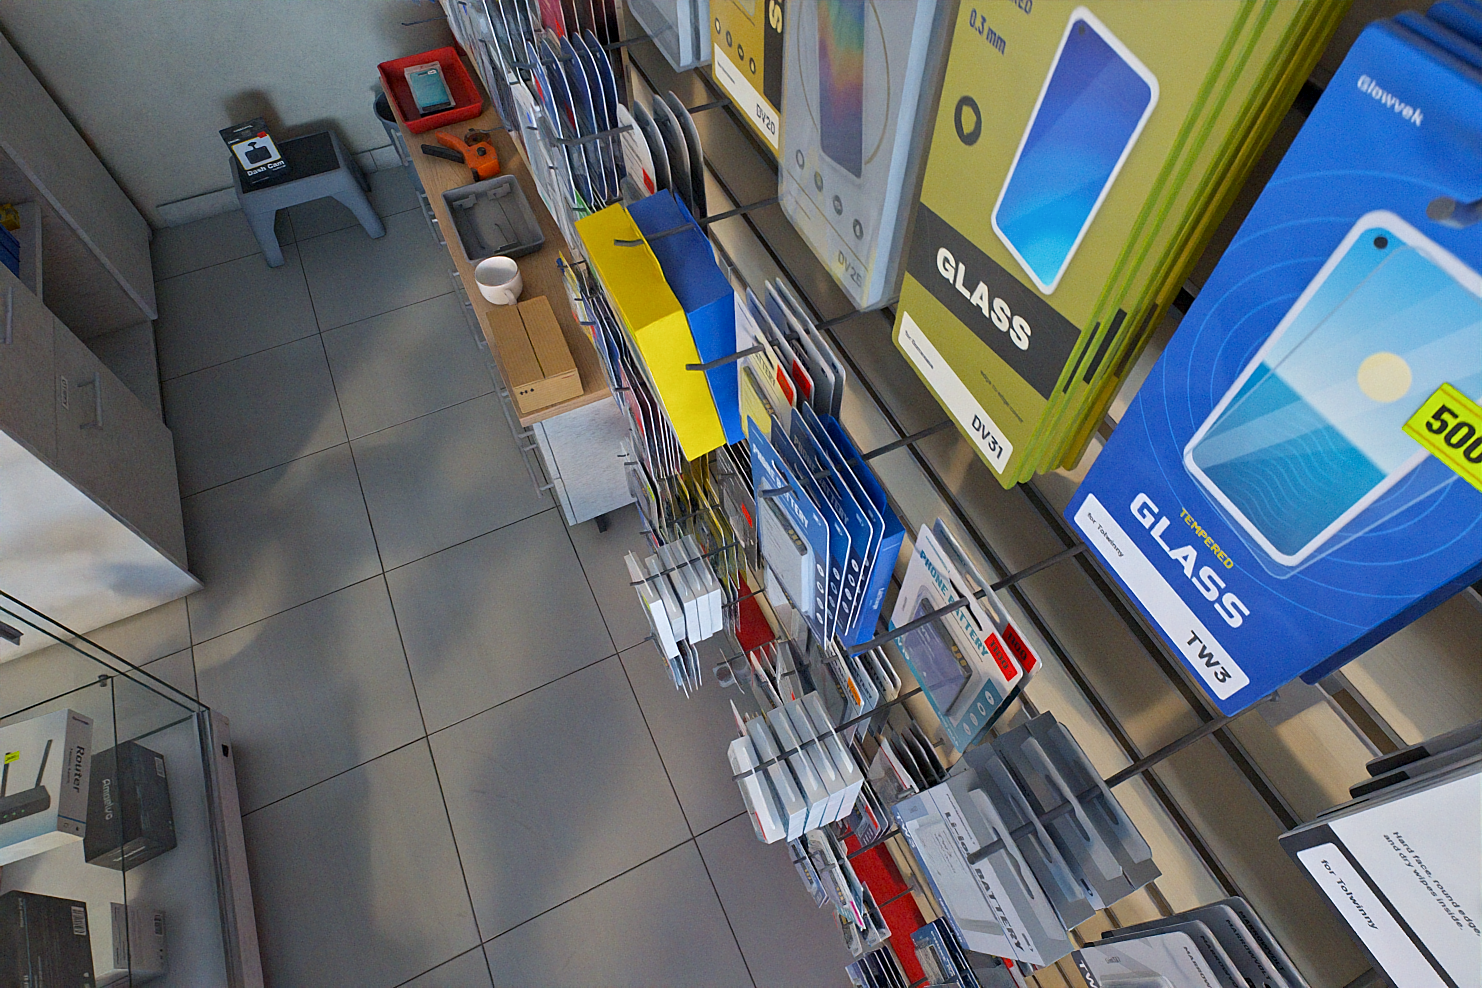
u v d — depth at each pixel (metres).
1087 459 0.422
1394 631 0.240
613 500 2.002
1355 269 0.179
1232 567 0.245
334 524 2.106
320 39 2.499
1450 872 0.198
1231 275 0.208
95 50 2.281
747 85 0.436
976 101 0.252
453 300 2.539
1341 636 0.219
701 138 0.777
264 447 2.238
